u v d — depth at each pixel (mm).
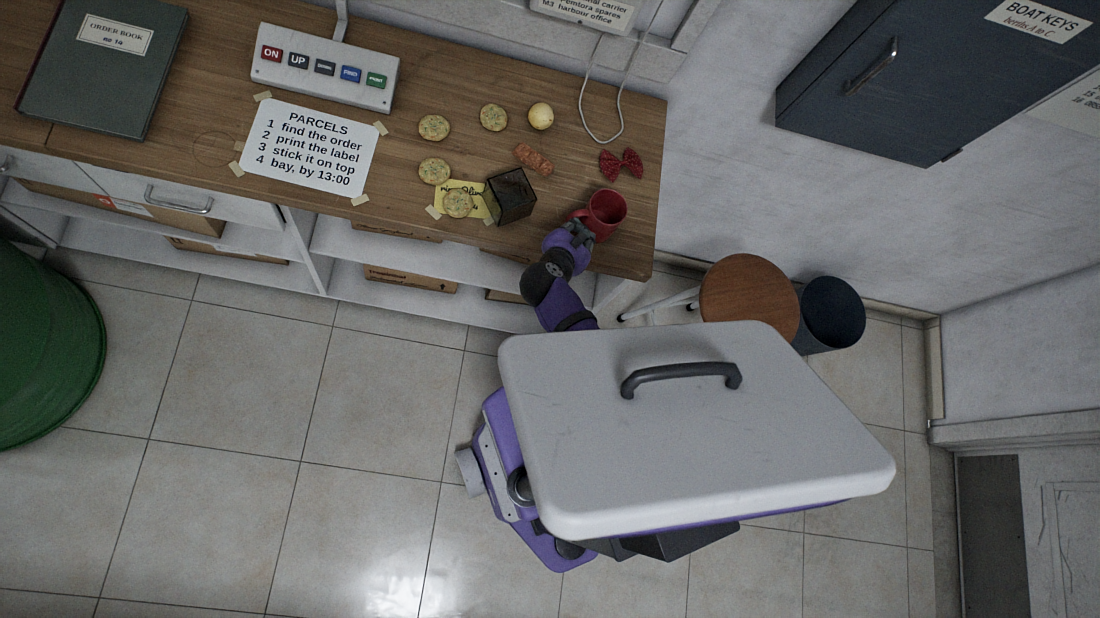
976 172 1554
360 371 1995
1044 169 1506
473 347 2100
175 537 1762
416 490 1946
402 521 1914
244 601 1763
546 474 458
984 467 2289
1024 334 2121
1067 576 1940
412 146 1254
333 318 2016
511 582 1943
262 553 1803
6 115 1089
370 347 2021
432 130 1262
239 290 1969
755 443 507
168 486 1789
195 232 1593
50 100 1092
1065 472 2005
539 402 525
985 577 2205
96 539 1716
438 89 1300
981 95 1155
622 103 1398
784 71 1306
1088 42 1010
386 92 1237
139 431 1806
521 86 1348
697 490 458
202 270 1843
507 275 1659
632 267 1302
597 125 1368
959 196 1667
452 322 2105
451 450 2001
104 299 1871
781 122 1310
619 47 1264
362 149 1227
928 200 1706
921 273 2156
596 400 534
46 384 1596
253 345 1938
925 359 2515
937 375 2440
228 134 1173
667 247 2237
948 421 2360
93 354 1774
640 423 515
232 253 1834
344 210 1189
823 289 2240
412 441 1979
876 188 1684
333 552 1847
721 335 640
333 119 1229
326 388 1958
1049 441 2045
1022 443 2134
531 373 557
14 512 1688
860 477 488
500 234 1251
